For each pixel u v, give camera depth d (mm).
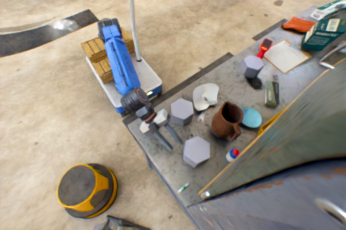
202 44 2601
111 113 1963
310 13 1564
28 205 1494
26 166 1645
